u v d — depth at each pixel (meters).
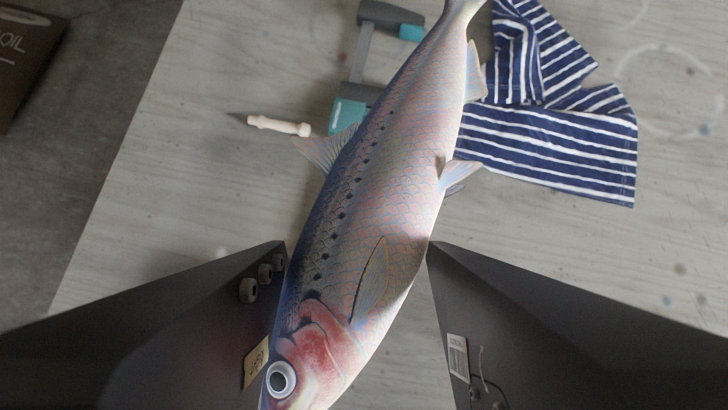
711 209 0.449
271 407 0.112
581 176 0.454
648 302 0.419
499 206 0.444
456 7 0.156
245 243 0.426
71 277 0.413
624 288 0.423
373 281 0.110
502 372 0.063
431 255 0.122
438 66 0.142
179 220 0.432
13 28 1.320
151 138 0.457
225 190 0.442
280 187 0.445
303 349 0.111
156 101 0.470
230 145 0.457
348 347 0.109
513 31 0.488
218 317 0.067
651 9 0.524
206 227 0.430
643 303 0.419
